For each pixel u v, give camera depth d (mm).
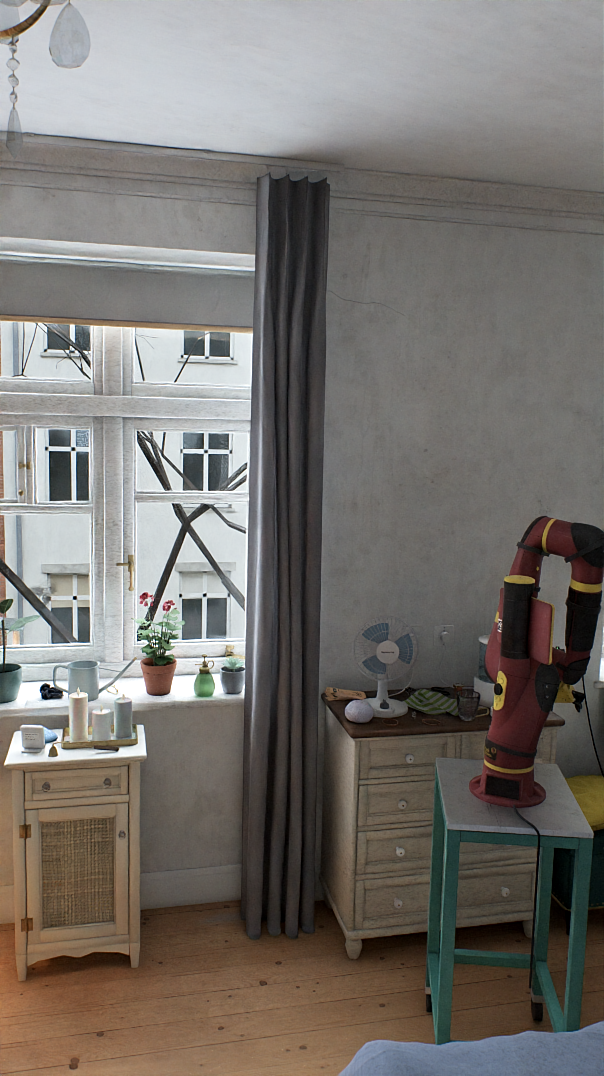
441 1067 1684
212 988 2768
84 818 2754
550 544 2443
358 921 2896
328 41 1939
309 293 2912
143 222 2846
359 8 1783
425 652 3280
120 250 2925
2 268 2977
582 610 2423
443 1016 2236
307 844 3073
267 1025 2604
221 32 1908
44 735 2761
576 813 2245
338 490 3118
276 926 3089
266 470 2858
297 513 2913
